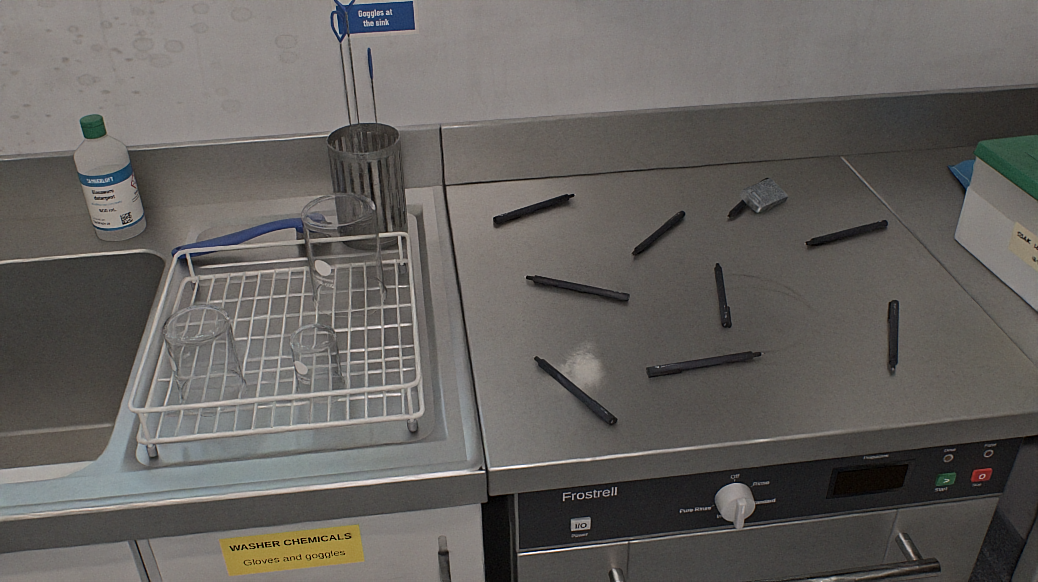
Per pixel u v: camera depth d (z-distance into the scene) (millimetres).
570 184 1503
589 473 1005
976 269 1279
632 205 1443
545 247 1346
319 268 1157
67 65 1344
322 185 1480
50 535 957
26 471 1063
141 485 974
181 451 1024
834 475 1092
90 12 1309
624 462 1003
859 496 1120
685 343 1155
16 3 1289
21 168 1402
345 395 1097
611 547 1117
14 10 1294
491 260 1320
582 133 1488
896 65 1511
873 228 1364
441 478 982
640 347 1150
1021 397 1060
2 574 1019
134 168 1425
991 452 1108
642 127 1496
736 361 1119
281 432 1046
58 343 1423
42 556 1012
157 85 1377
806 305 1217
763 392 1077
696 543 1133
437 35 1390
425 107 1449
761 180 1503
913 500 1136
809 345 1147
